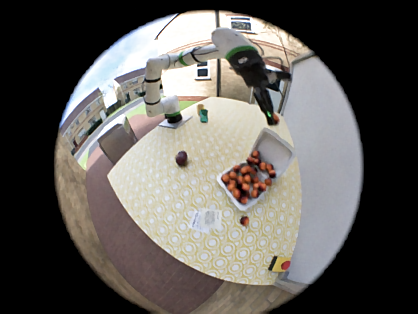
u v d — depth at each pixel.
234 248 0.275
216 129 0.732
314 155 0.326
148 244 0.849
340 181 0.099
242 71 0.167
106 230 0.775
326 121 0.190
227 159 0.540
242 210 0.341
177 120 0.802
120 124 1.032
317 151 0.298
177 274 0.631
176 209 0.378
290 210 0.336
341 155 0.102
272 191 0.410
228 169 0.460
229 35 0.071
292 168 0.489
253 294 0.152
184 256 0.257
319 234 0.117
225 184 0.447
